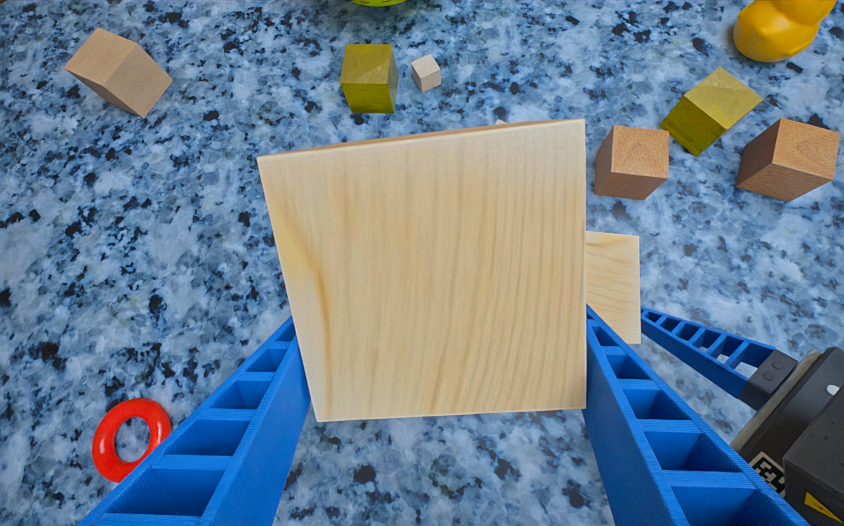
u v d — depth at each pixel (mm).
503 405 109
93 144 486
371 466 358
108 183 468
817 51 447
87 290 430
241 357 396
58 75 522
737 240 392
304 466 363
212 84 499
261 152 464
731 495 74
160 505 82
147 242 441
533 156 90
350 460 361
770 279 379
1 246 454
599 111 446
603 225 407
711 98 383
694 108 386
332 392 112
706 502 76
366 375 109
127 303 422
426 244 97
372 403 112
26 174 480
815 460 158
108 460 363
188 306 416
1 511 371
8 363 413
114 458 367
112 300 424
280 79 493
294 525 349
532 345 103
